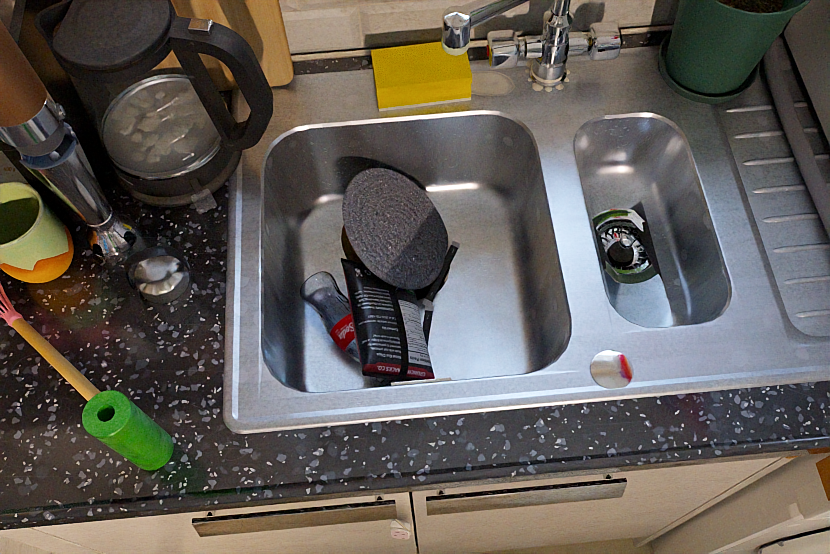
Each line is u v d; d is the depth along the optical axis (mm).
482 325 1029
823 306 867
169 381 839
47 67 825
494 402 816
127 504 779
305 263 1074
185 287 886
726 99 987
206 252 911
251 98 830
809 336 849
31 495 786
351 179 1091
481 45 1049
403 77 967
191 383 837
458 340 1020
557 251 901
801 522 998
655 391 818
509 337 1019
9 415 825
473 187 1119
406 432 807
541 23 1032
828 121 945
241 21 923
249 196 943
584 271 887
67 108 868
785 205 928
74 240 922
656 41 1047
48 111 697
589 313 863
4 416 824
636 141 1029
